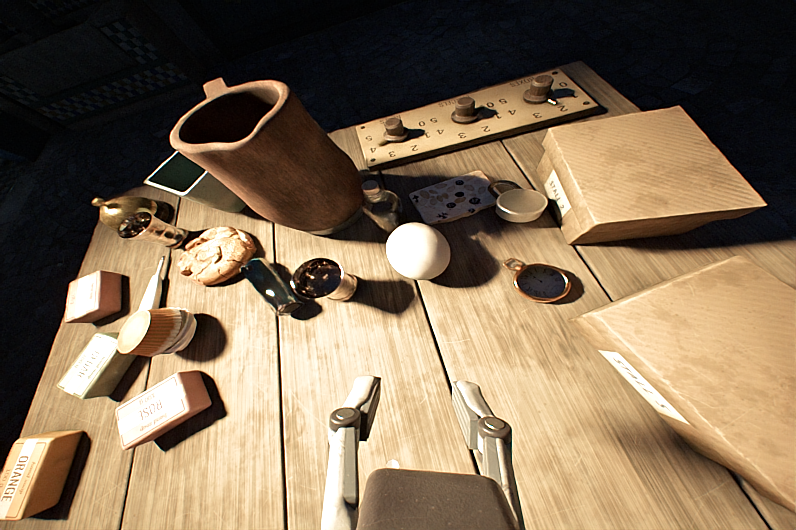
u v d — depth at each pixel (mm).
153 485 256
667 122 235
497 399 228
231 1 1986
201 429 269
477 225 305
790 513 169
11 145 2201
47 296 1516
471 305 267
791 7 1306
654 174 216
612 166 227
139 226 368
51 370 342
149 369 315
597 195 219
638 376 191
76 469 278
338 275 299
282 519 223
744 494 177
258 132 178
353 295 293
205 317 328
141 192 475
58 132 2480
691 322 168
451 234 307
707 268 179
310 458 238
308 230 318
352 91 1777
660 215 201
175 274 370
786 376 148
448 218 302
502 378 234
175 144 197
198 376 289
